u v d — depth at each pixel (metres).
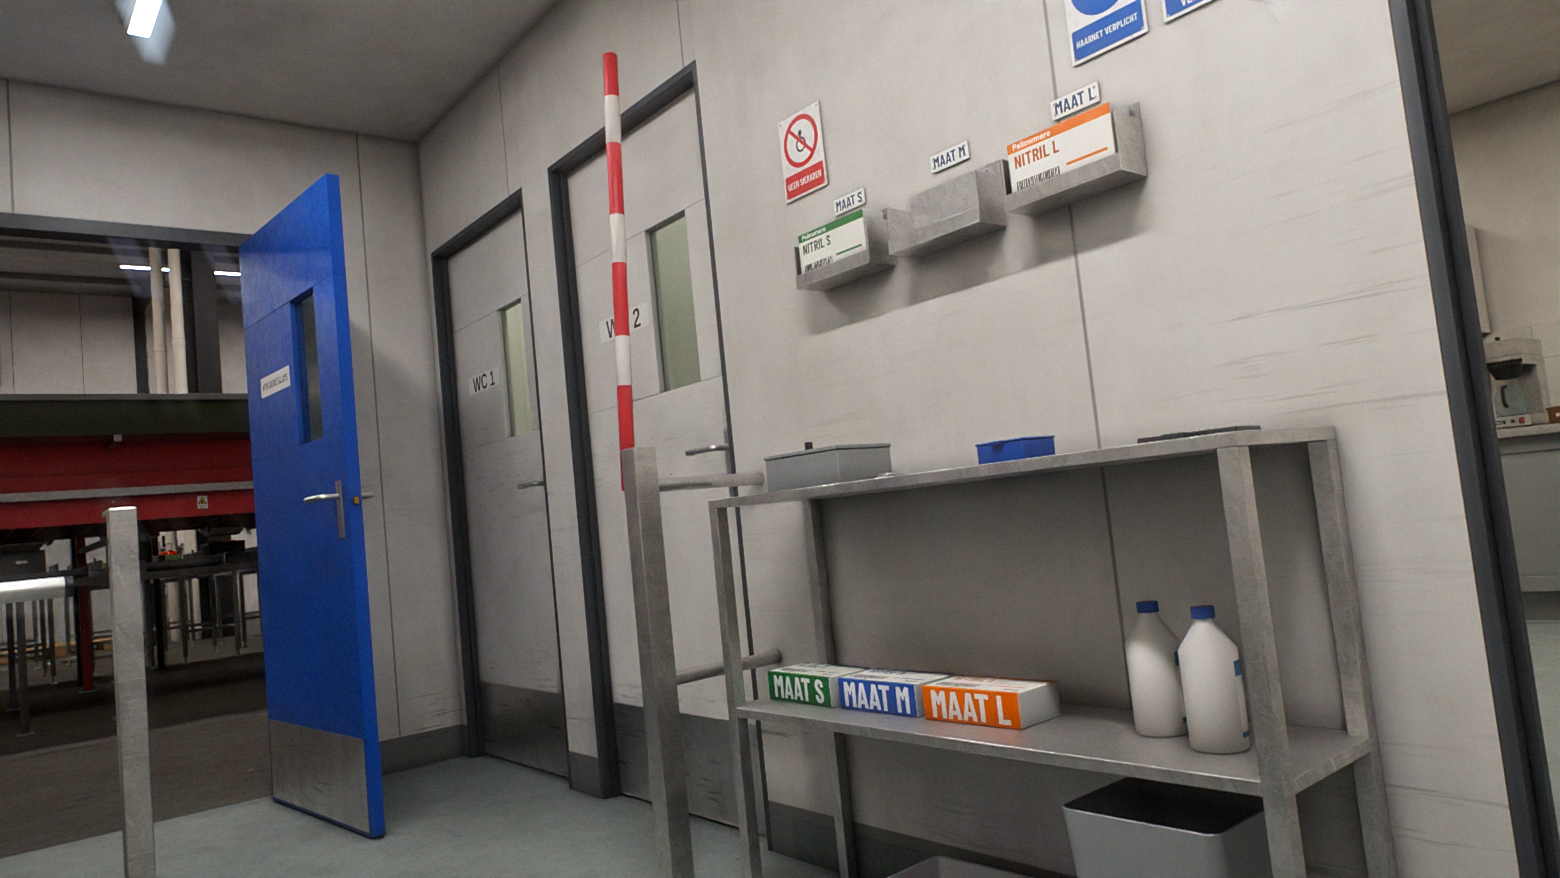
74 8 3.074
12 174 3.436
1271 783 1.284
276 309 3.557
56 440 6.153
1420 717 1.422
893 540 2.211
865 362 2.261
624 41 3.010
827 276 2.225
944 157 2.057
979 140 1.993
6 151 3.433
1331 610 1.479
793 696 2.163
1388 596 1.449
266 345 3.637
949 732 1.741
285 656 3.562
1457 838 1.391
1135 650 1.583
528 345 3.700
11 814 3.919
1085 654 1.842
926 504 2.132
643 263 3.073
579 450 3.345
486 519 4.043
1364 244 1.458
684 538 2.947
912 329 2.148
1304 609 1.540
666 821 2.250
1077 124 1.734
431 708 4.100
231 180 3.867
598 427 3.318
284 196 3.982
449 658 4.170
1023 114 1.910
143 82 3.574
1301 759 1.373
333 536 3.220
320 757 3.338
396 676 4.029
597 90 3.143
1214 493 1.644
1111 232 1.774
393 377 4.165
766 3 2.490
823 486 1.928
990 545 2.004
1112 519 1.790
